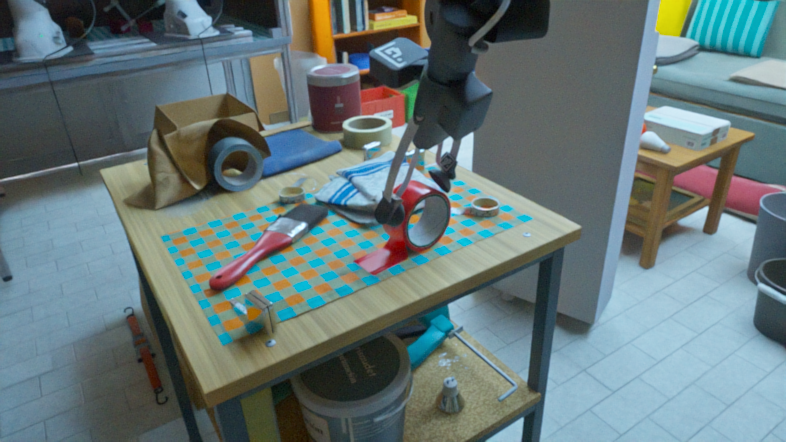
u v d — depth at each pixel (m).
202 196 0.919
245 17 2.700
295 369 0.609
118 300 1.937
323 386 0.744
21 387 1.584
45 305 1.928
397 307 0.639
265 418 0.728
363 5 3.301
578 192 1.505
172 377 1.252
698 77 2.596
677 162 1.769
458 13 0.481
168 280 0.705
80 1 2.640
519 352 1.632
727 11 2.886
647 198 2.160
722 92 2.501
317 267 0.716
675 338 1.659
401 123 3.405
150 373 1.578
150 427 1.440
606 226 1.495
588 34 1.323
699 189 2.368
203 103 1.734
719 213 2.119
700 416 1.403
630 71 1.299
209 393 0.535
